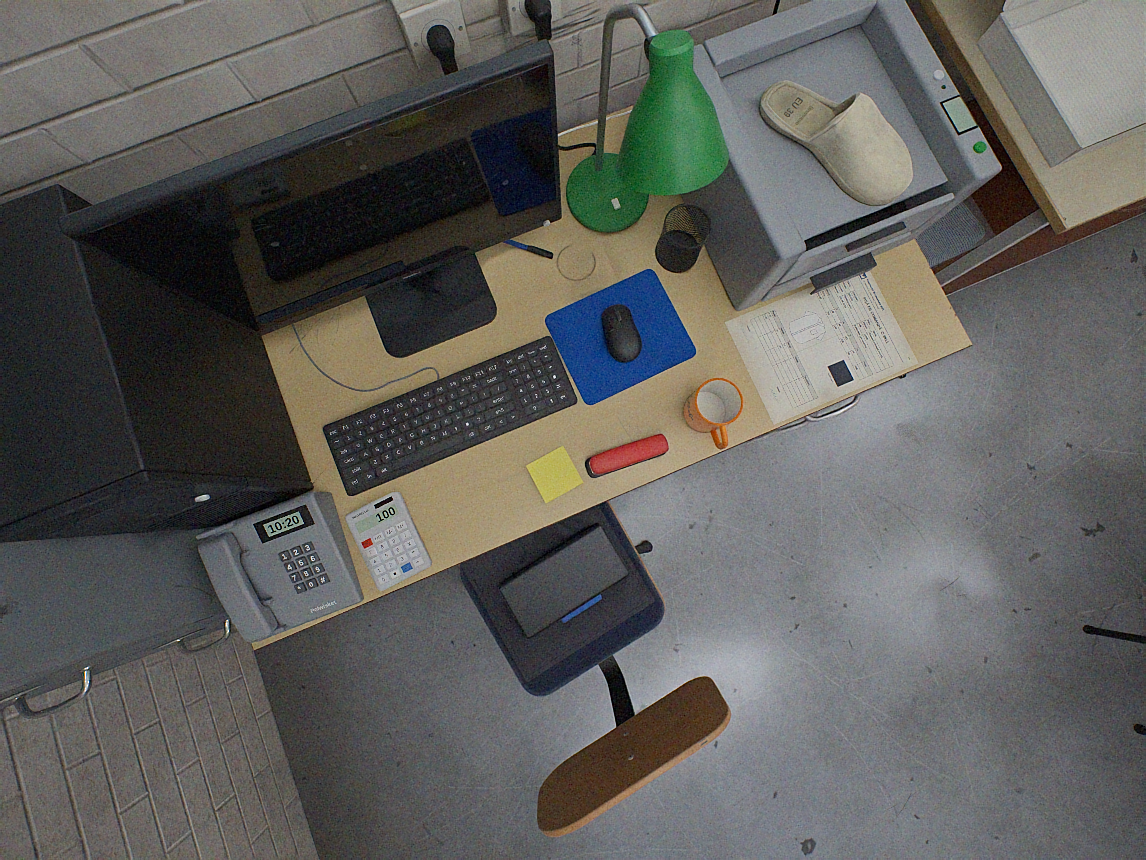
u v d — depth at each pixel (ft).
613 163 3.172
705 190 2.836
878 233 2.591
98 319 1.870
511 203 2.486
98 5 1.891
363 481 2.903
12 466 1.790
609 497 2.948
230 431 2.366
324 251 2.267
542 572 3.579
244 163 1.705
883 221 2.573
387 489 2.953
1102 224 4.986
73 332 1.859
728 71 2.625
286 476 2.681
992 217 4.994
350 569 2.818
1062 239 4.963
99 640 2.091
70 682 3.215
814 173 2.609
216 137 2.559
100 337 1.856
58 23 1.893
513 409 2.952
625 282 3.119
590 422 3.010
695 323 3.096
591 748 2.937
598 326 3.079
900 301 3.118
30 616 1.883
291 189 1.867
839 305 3.112
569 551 3.599
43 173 2.386
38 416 1.815
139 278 2.178
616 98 3.429
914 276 3.141
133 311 2.060
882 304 3.113
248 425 2.529
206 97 2.357
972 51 2.954
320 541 2.741
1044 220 2.988
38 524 1.764
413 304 3.066
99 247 1.771
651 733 2.715
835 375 3.050
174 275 2.039
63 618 1.991
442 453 2.939
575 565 3.586
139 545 2.456
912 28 2.564
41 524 1.767
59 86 2.083
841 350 3.072
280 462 2.679
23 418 1.814
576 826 2.351
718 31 3.229
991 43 2.881
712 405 3.005
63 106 2.157
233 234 1.960
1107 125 2.881
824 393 3.035
